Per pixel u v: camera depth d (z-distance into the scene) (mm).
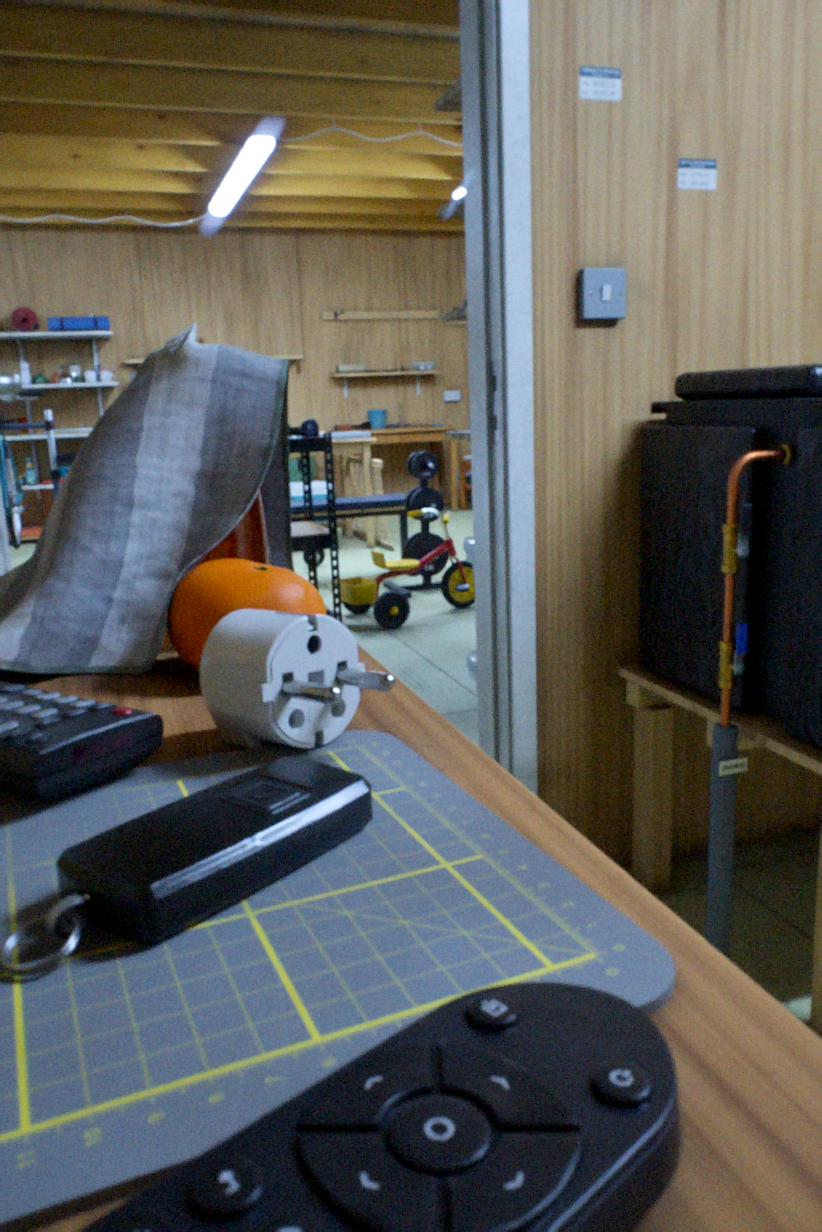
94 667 439
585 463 1804
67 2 3699
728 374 1593
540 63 1629
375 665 435
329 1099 140
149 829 234
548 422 1764
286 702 311
